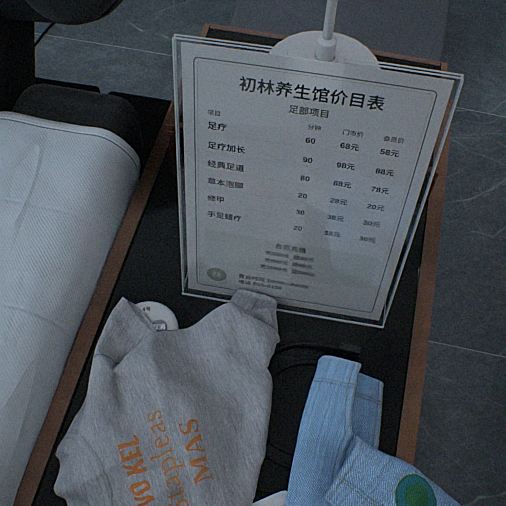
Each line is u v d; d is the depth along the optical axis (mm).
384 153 545
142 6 1674
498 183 1389
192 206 631
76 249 702
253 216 626
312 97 519
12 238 694
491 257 1295
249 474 611
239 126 552
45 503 610
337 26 1492
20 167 742
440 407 1139
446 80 486
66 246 696
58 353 666
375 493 590
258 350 664
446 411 1135
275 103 529
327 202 596
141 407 609
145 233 766
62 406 654
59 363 668
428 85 492
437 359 1185
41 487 618
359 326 706
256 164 579
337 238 626
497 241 1315
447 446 1103
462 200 1366
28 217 707
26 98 814
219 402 638
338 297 688
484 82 1543
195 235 659
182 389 625
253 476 611
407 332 703
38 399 638
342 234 621
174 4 1678
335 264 653
